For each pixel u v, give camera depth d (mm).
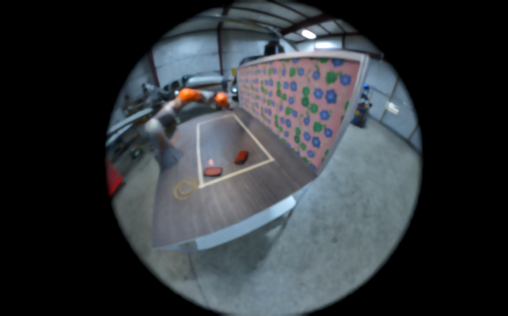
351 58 233
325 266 703
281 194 625
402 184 1303
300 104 666
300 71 529
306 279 631
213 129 1236
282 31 5585
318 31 4623
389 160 1982
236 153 897
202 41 4675
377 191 1319
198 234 420
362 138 2802
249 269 745
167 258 635
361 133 3106
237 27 4765
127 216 787
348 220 1066
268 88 916
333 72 360
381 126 4598
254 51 7339
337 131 495
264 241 985
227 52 6426
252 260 822
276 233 1053
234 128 1235
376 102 4832
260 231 1071
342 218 1104
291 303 440
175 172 718
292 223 1135
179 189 600
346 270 598
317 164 725
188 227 437
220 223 483
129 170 1549
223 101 951
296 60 504
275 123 1053
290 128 871
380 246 648
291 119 815
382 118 4842
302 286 577
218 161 823
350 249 777
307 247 905
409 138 3160
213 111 4158
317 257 801
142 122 5071
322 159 667
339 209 1207
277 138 1074
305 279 633
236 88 2314
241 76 1369
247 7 2443
